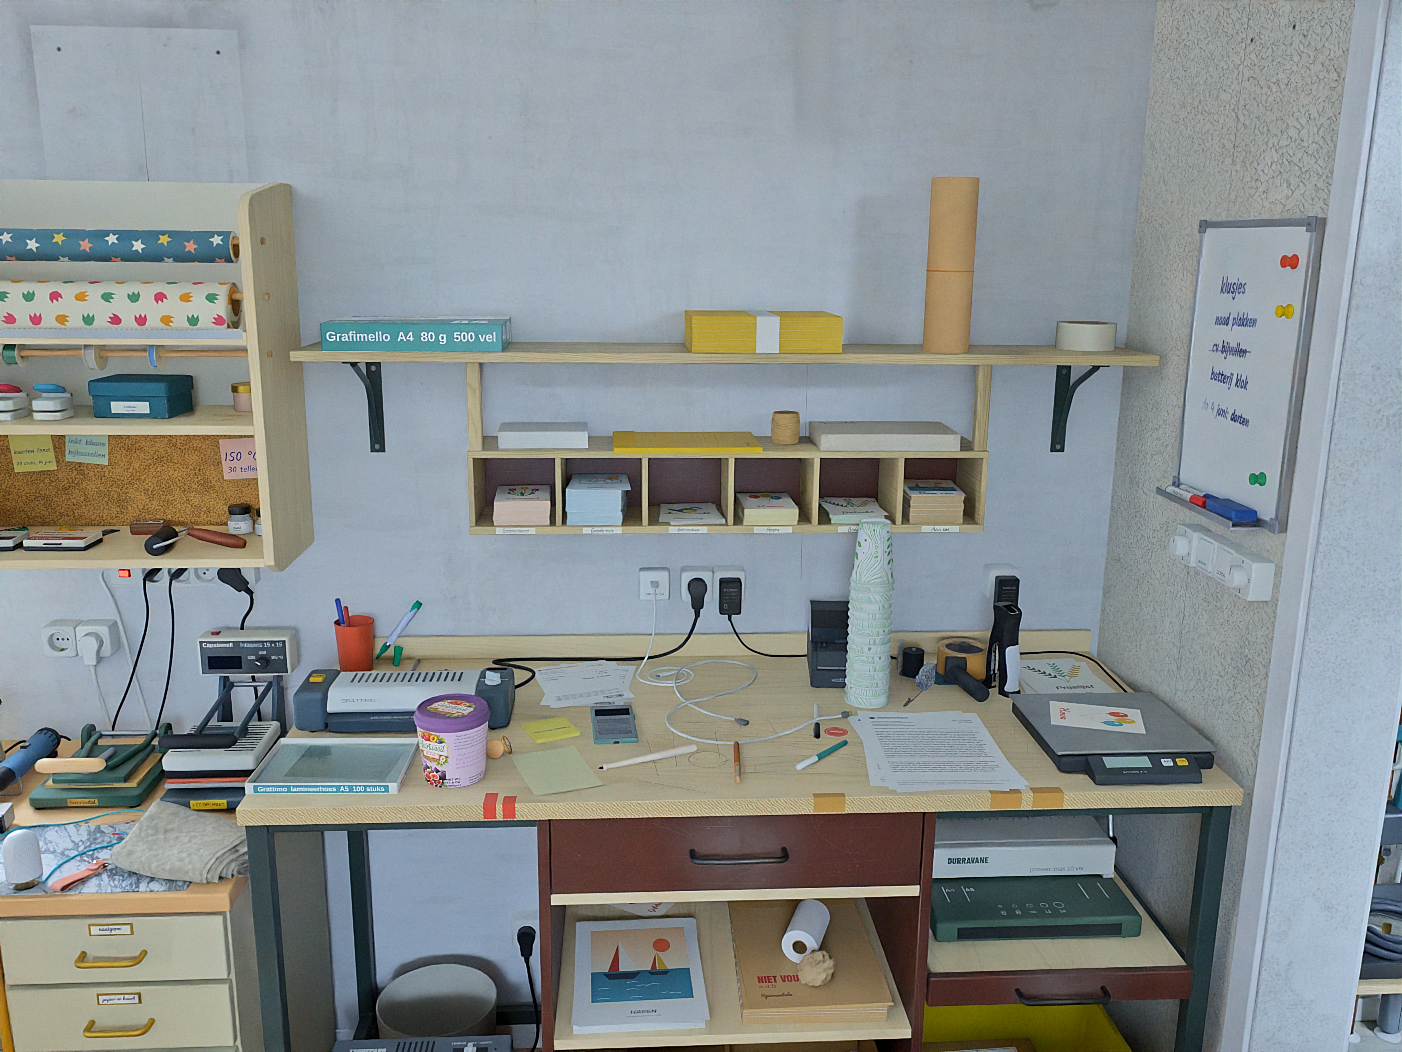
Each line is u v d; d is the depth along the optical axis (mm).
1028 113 2198
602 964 2045
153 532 2189
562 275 2211
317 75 2104
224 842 1856
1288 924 1804
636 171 2176
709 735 1997
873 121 2183
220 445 2228
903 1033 1912
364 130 2130
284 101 2110
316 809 1731
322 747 1910
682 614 2379
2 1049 2090
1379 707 1729
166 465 2231
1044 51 2174
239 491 2251
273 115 2114
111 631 2279
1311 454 1661
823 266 2238
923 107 2183
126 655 2325
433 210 2169
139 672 2334
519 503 2138
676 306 2238
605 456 2116
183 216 2130
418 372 2235
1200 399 1983
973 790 1808
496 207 2175
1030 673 2293
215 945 1831
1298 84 1711
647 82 2142
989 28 2159
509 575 2337
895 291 2258
